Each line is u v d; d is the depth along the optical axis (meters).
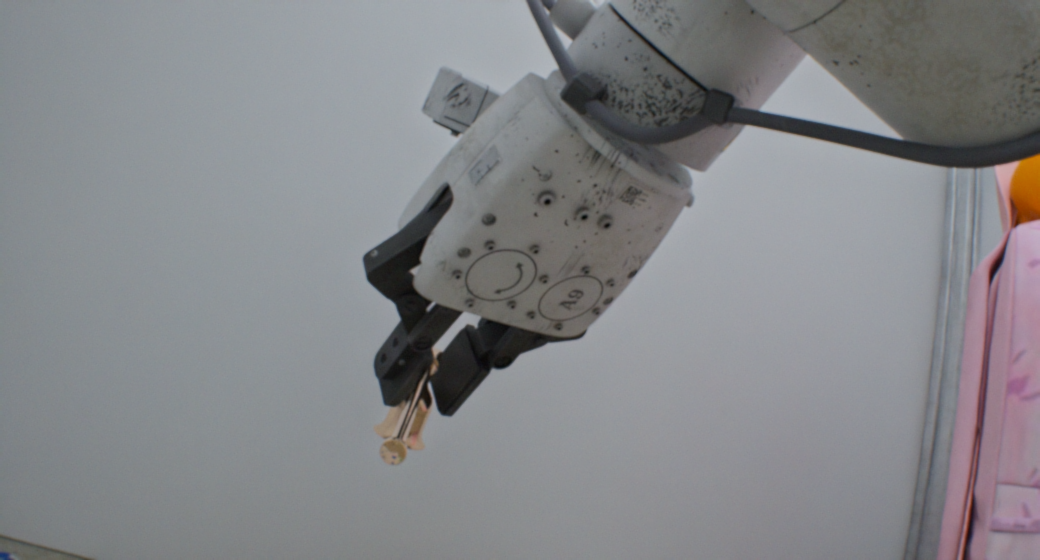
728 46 0.242
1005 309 0.351
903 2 0.162
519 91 0.279
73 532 0.338
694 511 0.531
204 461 0.377
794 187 0.622
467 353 0.363
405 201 0.452
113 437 0.355
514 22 0.505
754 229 0.592
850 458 0.621
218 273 0.393
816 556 0.589
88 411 0.351
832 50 0.185
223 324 0.391
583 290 0.323
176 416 0.373
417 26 0.469
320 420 0.411
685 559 0.522
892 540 0.642
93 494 0.346
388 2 0.460
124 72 0.378
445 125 0.331
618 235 0.304
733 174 0.588
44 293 0.347
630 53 0.252
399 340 0.340
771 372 0.584
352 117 0.441
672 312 0.541
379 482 0.423
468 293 0.304
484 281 0.301
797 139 0.632
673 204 0.306
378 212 0.442
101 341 0.358
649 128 0.245
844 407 0.624
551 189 0.277
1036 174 0.405
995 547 0.302
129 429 0.360
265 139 0.414
